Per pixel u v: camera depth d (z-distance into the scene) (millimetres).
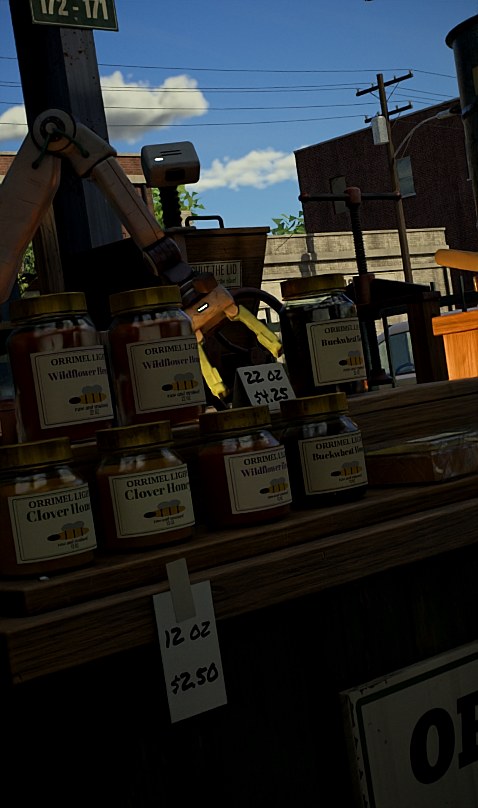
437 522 1187
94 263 3550
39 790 916
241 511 1110
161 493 1051
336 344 1365
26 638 891
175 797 994
